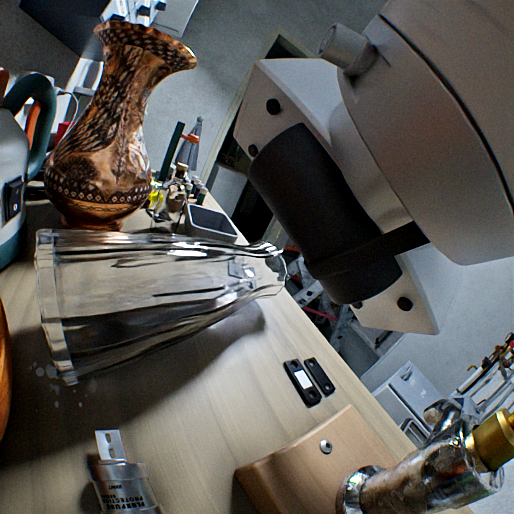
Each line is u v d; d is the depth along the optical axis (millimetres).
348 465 73
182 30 669
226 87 1099
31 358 63
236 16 807
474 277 815
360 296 64
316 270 70
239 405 118
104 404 75
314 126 57
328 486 60
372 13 726
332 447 83
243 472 68
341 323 1250
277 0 794
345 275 64
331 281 69
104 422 67
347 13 844
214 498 56
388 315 76
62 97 289
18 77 93
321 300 1646
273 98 61
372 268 60
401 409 500
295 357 182
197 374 126
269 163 63
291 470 66
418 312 61
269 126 72
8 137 58
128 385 94
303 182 60
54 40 118
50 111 127
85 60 291
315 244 66
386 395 559
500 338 611
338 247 62
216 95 1104
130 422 76
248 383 137
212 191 1684
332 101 61
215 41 879
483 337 701
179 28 648
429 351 946
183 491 54
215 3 694
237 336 177
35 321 82
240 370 145
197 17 725
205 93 1067
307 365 175
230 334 175
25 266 104
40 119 122
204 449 82
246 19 842
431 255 62
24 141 79
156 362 118
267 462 68
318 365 180
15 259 100
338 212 59
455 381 759
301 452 77
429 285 59
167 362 123
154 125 1037
